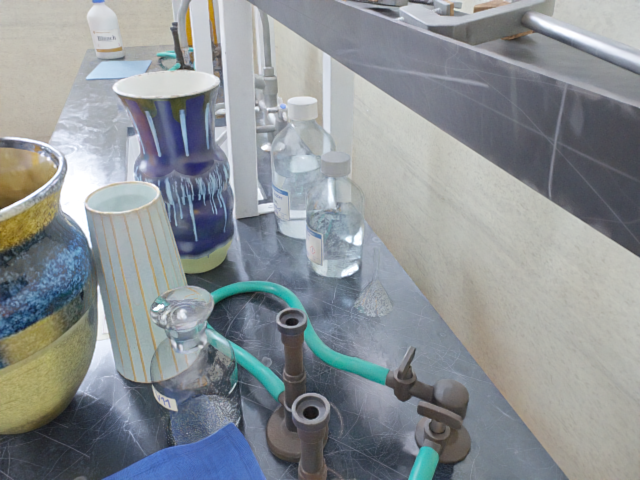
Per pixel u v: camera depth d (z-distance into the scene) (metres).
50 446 0.471
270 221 0.827
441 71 0.195
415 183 1.245
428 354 0.565
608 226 0.136
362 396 0.515
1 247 0.355
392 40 0.230
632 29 0.619
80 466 0.453
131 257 0.460
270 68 1.009
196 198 0.622
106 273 0.471
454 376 0.538
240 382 0.533
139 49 2.014
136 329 0.498
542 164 0.154
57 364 0.418
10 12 2.768
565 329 0.814
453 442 0.458
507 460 0.454
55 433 0.483
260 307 0.638
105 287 0.482
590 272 0.743
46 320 0.389
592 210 0.140
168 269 0.491
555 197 0.153
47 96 3.022
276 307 0.638
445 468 0.447
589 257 0.740
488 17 0.308
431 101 0.212
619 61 0.251
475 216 1.010
